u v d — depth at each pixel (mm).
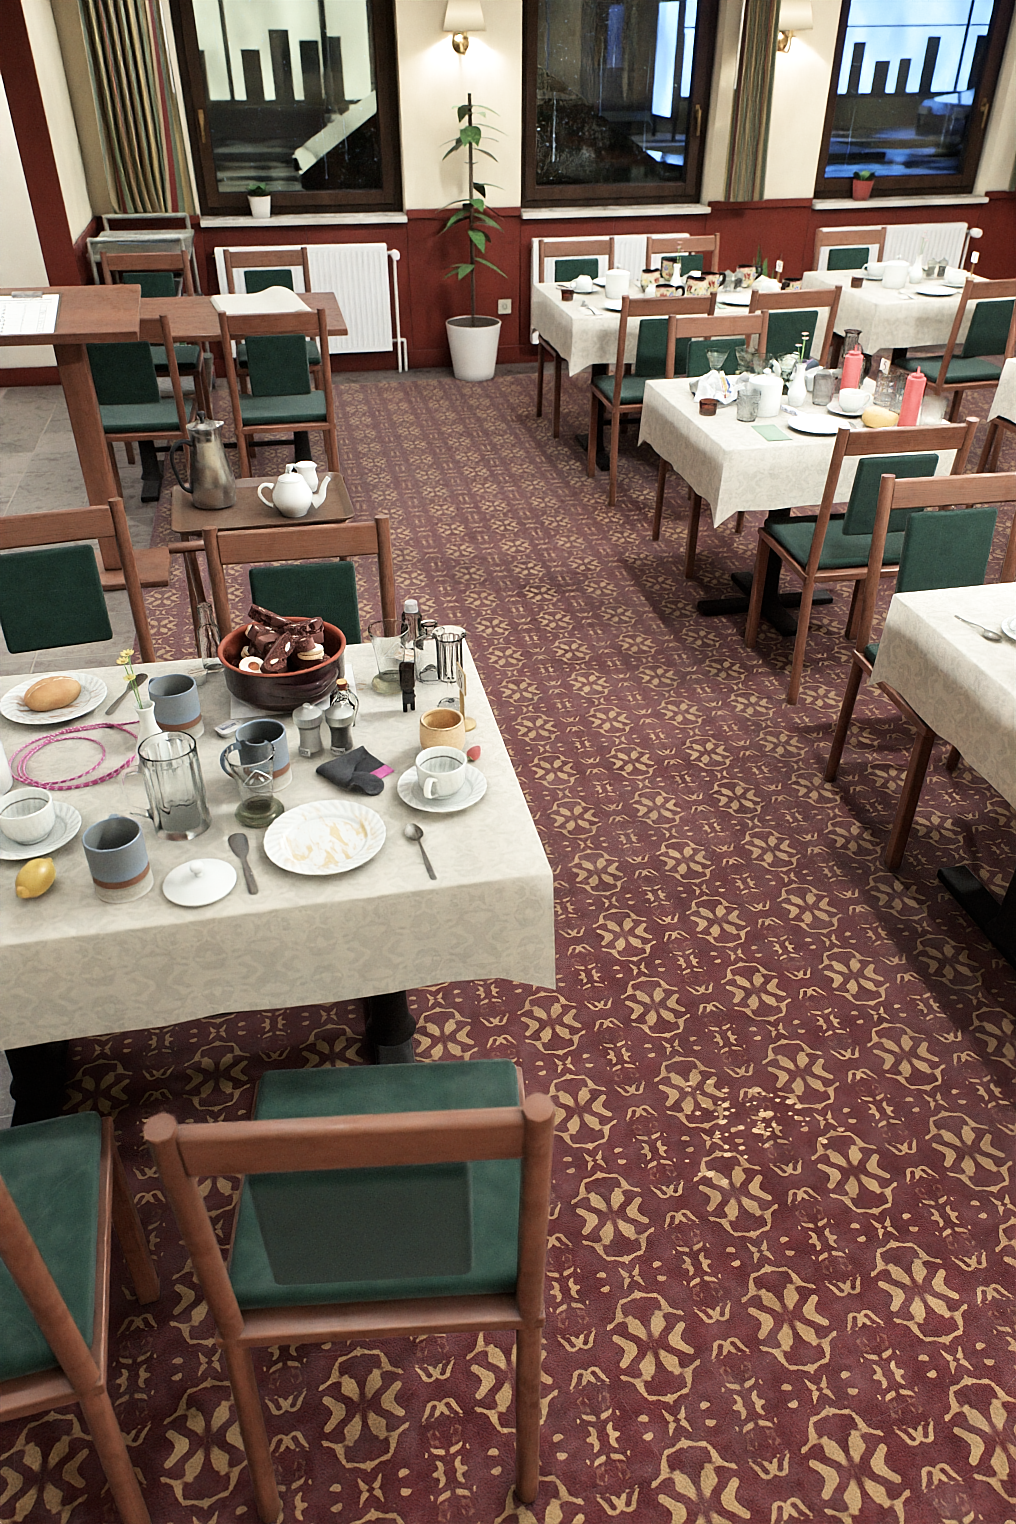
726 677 3671
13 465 5431
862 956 2565
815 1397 1743
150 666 2179
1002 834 2955
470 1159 1145
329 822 1738
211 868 1625
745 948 2586
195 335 4541
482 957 1711
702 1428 1704
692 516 4185
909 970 2527
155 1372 1774
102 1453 1398
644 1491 1632
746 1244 1958
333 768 1849
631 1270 1917
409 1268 1284
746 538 4677
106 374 4255
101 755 1911
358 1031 2370
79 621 2618
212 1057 2311
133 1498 1464
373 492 5138
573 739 3349
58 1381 1334
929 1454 1676
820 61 6526
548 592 4227
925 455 3104
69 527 2520
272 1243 1224
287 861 1643
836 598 4182
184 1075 2271
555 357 5572
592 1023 2390
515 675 3682
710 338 4647
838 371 3726
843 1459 1669
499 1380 1762
